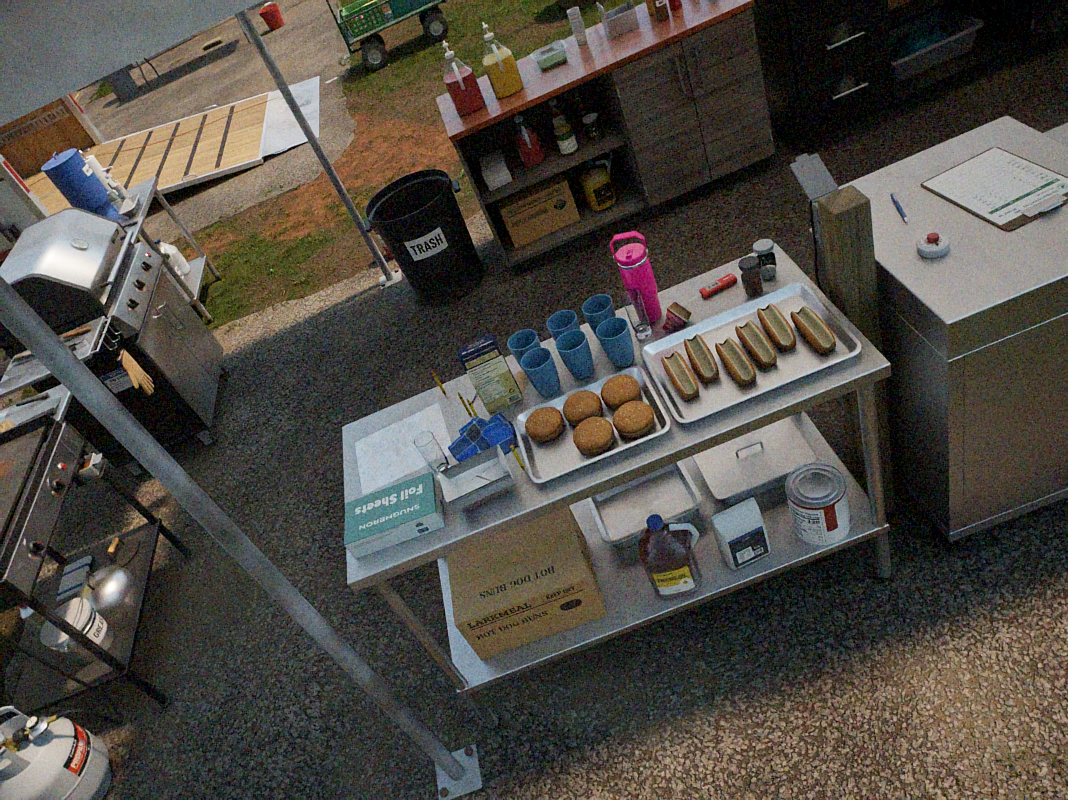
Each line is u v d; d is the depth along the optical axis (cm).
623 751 233.3
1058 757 194.9
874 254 193.9
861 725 215.6
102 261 378.7
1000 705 207.2
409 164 599.7
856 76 391.5
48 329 133.7
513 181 408.7
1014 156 208.9
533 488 193.8
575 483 190.1
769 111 435.9
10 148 854.6
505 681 263.2
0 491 286.6
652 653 251.8
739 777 217.2
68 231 383.5
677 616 257.7
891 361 217.1
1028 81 395.7
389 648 289.4
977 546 239.0
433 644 219.7
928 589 235.1
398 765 255.5
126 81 1122.0
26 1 100.8
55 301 356.2
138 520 400.2
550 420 201.3
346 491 217.7
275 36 1070.8
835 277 200.3
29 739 272.2
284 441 403.7
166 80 1119.0
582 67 376.7
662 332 217.8
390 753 259.5
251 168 721.6
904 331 201.1
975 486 215.6
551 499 189.3
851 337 188.4
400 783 250.9
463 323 421.8
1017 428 204.1
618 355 209.2
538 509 189.8
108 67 106.9
